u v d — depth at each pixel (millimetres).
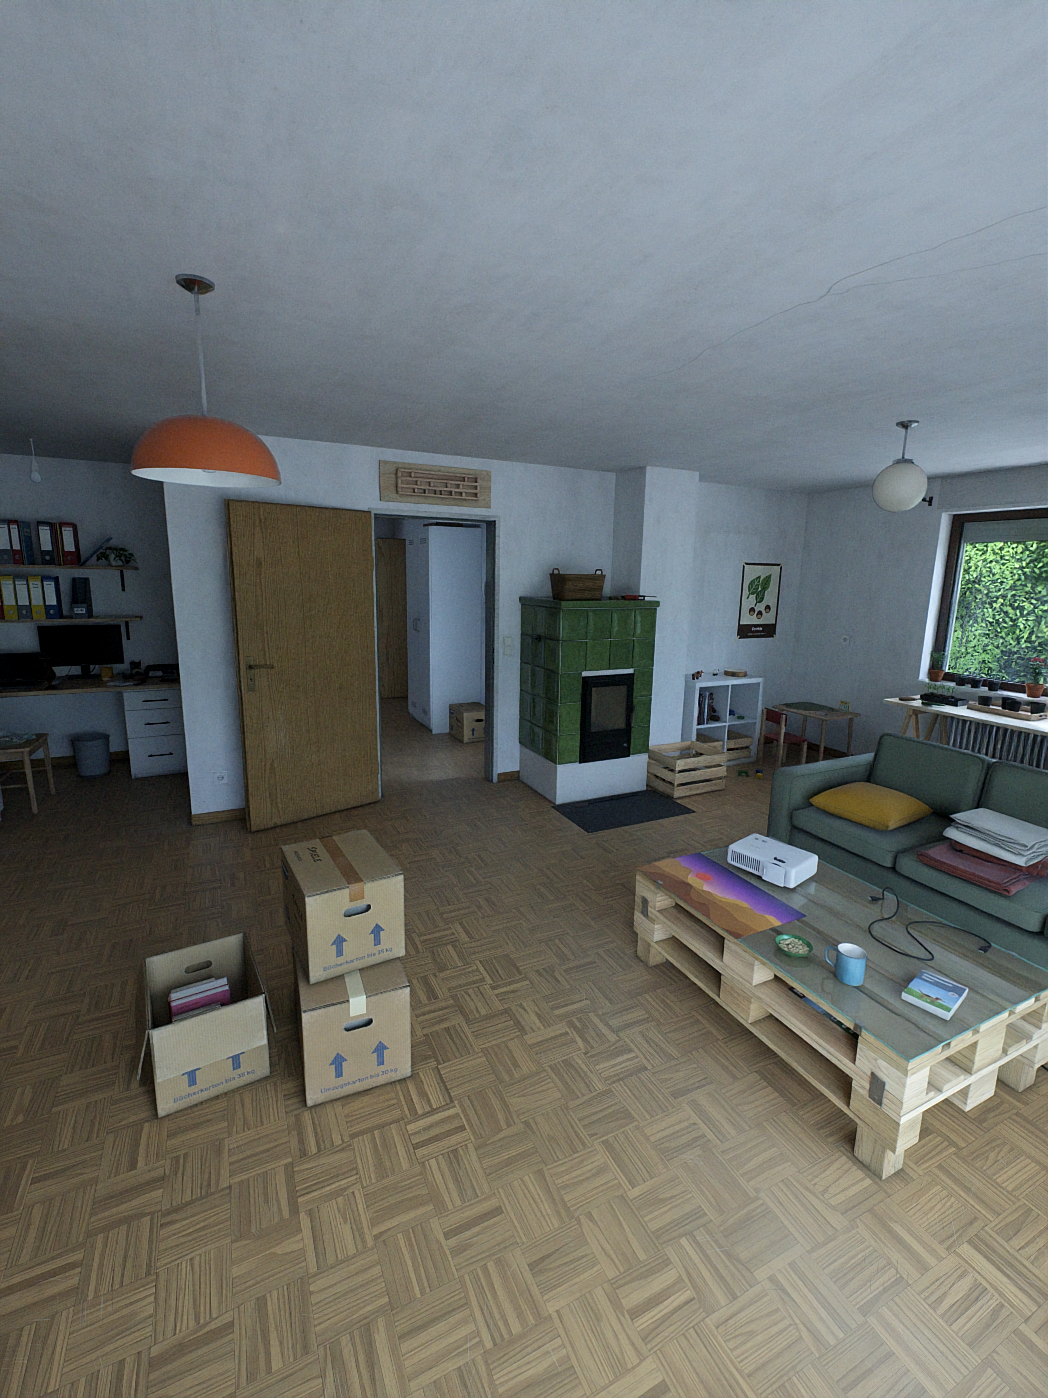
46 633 4828
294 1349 1340
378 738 4460
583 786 4580
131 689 4677
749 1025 2151
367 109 1085
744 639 5879
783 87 1017
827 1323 1406
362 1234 1574
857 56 953
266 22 915
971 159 1181
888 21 892
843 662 5703
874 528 5352
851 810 3156
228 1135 1839
